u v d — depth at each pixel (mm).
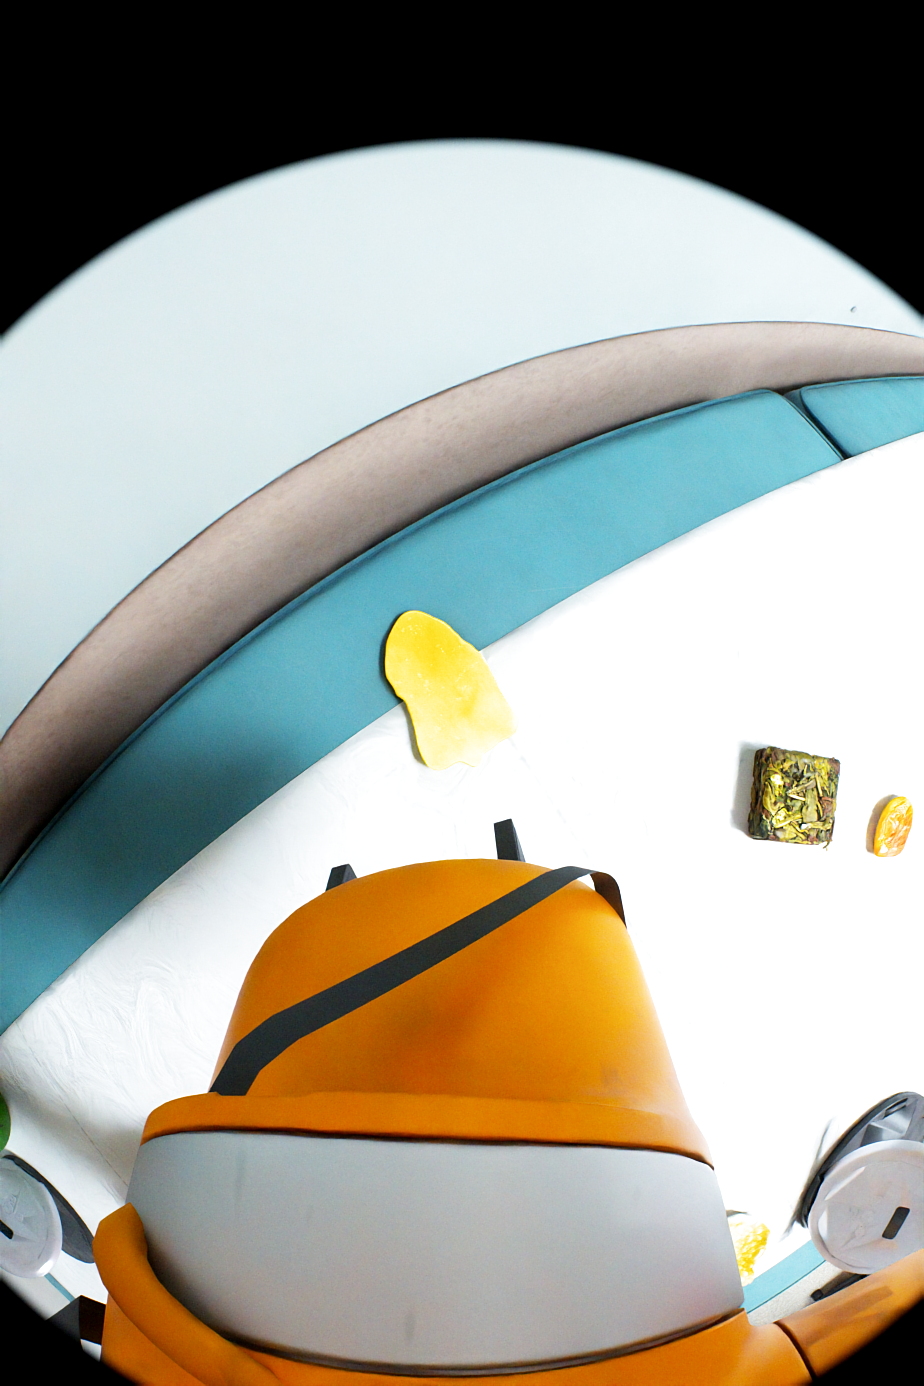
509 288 129
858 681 241
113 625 206
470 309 136
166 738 244
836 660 241
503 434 259
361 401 166
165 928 241
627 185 67
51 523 116
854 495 243
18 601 131
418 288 115
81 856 243
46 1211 204
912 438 245
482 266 112
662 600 243
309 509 234
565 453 249
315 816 242
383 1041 55
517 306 142
